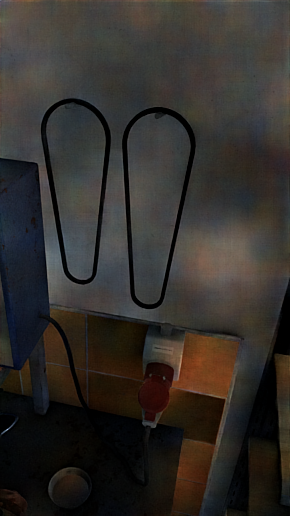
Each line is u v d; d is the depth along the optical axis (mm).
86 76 803
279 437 808
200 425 1223
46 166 859
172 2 712
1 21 782
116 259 1000
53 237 1005
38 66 811
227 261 942
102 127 846
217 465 1313
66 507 999
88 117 842
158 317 1063
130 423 1241
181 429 1233
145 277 1009
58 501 1031
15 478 1082
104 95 814
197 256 951
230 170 837
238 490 1302
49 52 794
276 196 845
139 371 1163
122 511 1027
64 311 1108
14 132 890
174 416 1226
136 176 884
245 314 1005
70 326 1130
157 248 962
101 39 764
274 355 991
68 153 889
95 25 754
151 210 916
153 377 979
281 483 731
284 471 747
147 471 973
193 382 1142
